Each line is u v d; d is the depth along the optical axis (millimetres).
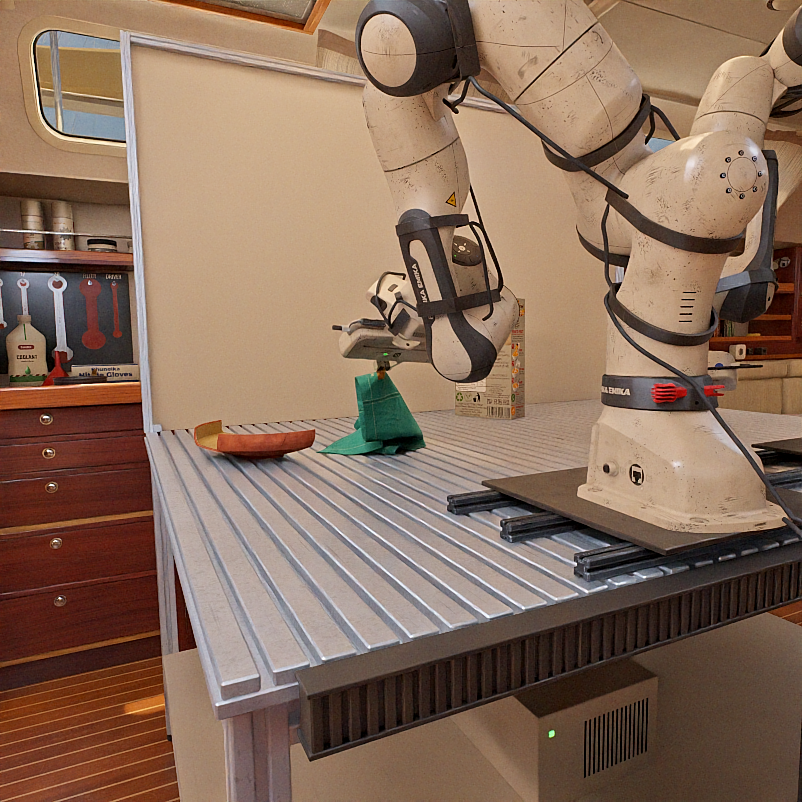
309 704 365
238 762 388
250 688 377
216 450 1071
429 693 400
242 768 389
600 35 595
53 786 1347
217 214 1480
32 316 2132
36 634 1724
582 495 686
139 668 1834
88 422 1736
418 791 1009
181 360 1472
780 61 924
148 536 1832
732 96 929
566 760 968
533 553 585
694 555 568
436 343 838
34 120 1747
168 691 1312
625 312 654
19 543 1687
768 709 1215
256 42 1838
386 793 1005
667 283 624
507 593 493
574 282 1985
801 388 3490
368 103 736
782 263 3574
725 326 3411
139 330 1407
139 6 1663
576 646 459
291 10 1702
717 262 615
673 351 639
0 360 2102
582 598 489
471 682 414
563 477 790
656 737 1135
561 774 966
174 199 1435
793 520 559
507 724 1015
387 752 1106
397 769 1061
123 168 1911
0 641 1687
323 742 370
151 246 1422
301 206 1569
